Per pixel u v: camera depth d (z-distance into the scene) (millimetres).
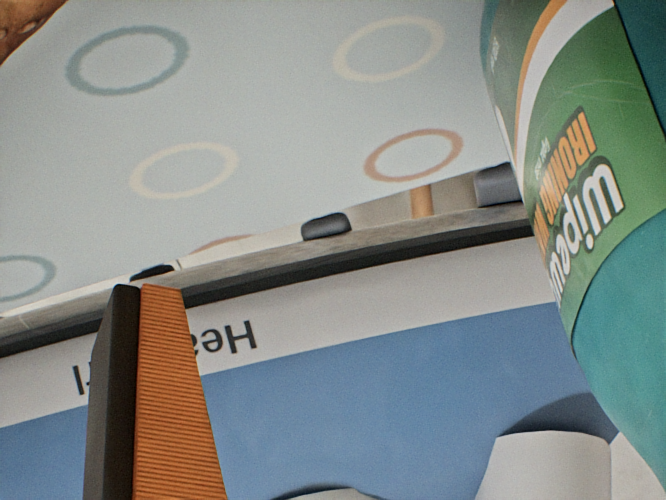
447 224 460
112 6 314
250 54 343
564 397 462
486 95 383
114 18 318
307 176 398
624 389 313
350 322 453
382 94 371
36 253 398
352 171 401
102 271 416
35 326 449
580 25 301
